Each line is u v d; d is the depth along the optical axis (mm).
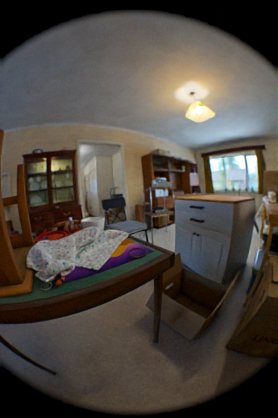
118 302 878
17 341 227
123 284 259
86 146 3352
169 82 1063
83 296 204
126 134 2657
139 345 463
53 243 379
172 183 3616
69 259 311
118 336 540
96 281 253
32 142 1575
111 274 281
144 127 2594
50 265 237
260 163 2221
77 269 300
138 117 2124
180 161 3468
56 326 538
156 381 181
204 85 964
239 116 1454
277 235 753
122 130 2583
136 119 2203
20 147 1451
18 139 1384
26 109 985
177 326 456
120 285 254
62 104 1275
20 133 1375
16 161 1460
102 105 1586
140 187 3007
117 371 265
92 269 301
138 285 285
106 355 380
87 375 201
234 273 918
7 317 94
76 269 299
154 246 421
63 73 650
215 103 1334
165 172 3106
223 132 2409
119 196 4020
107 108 1701
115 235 512
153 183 2221
